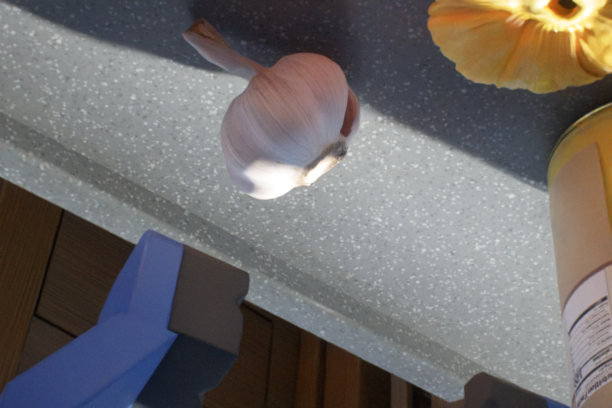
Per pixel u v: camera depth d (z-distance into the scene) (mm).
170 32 419
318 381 1501
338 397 1458
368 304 530
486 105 435
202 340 135
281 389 1541
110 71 435
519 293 517
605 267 379
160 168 472
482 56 402
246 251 499
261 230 497
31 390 117
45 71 437
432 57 419
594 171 408
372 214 484
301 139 386
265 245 504
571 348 382
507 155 453
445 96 433
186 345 136
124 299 140
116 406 135
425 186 470
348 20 410
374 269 511
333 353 1517
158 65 431
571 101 431
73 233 1407
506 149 451
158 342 131
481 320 533
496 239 491
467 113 438
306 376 1519
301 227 493
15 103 451
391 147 455
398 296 524
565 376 561
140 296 135
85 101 447
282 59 397
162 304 136
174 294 139
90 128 458
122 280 148
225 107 445
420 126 445
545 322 531
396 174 466
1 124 451
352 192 475
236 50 423
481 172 461
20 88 445
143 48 426
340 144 404
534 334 538
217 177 474
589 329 372
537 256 497
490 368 561
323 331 523
